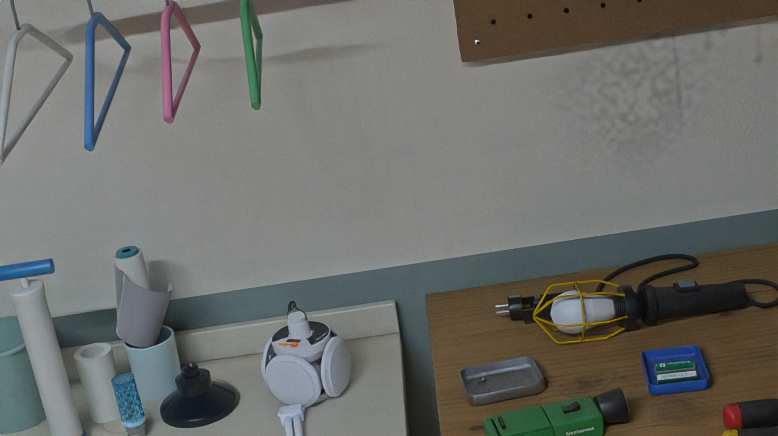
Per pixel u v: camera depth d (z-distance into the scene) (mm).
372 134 1952
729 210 2010
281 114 1938
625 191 1995
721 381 1691
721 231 2022
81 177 1967
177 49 1898
